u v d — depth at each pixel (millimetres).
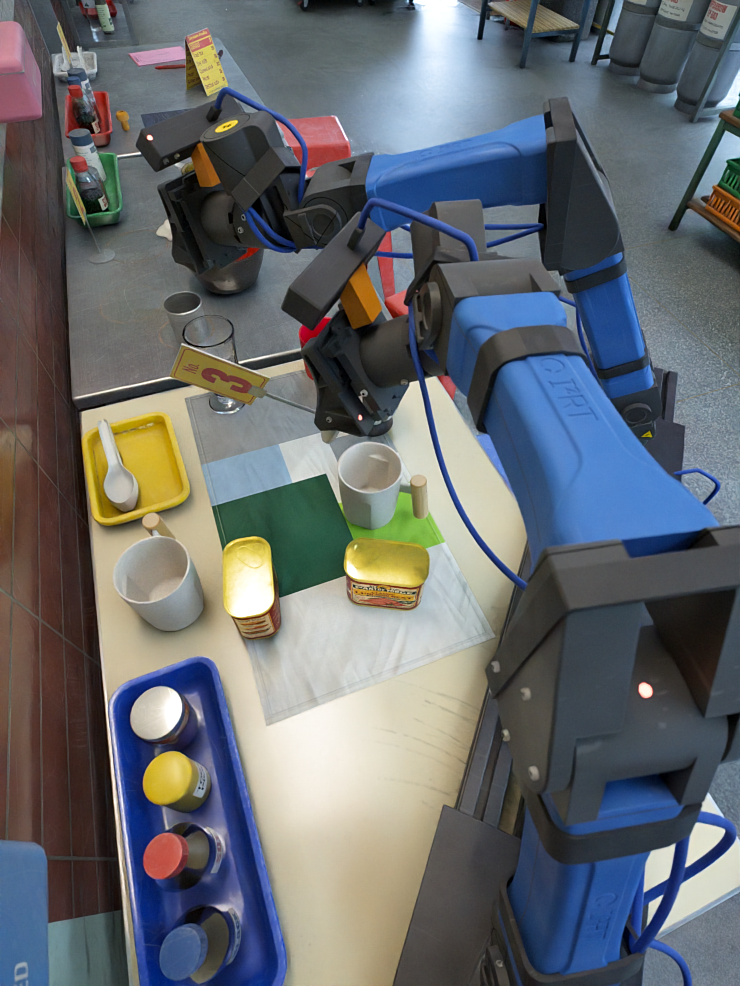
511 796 567
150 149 519
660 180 2940
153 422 847
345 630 669
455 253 381
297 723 605
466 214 389
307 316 399
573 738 206
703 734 217
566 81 3802
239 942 469
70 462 880
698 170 2410
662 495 212
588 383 263
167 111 1595
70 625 689
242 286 1046
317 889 518
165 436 846
